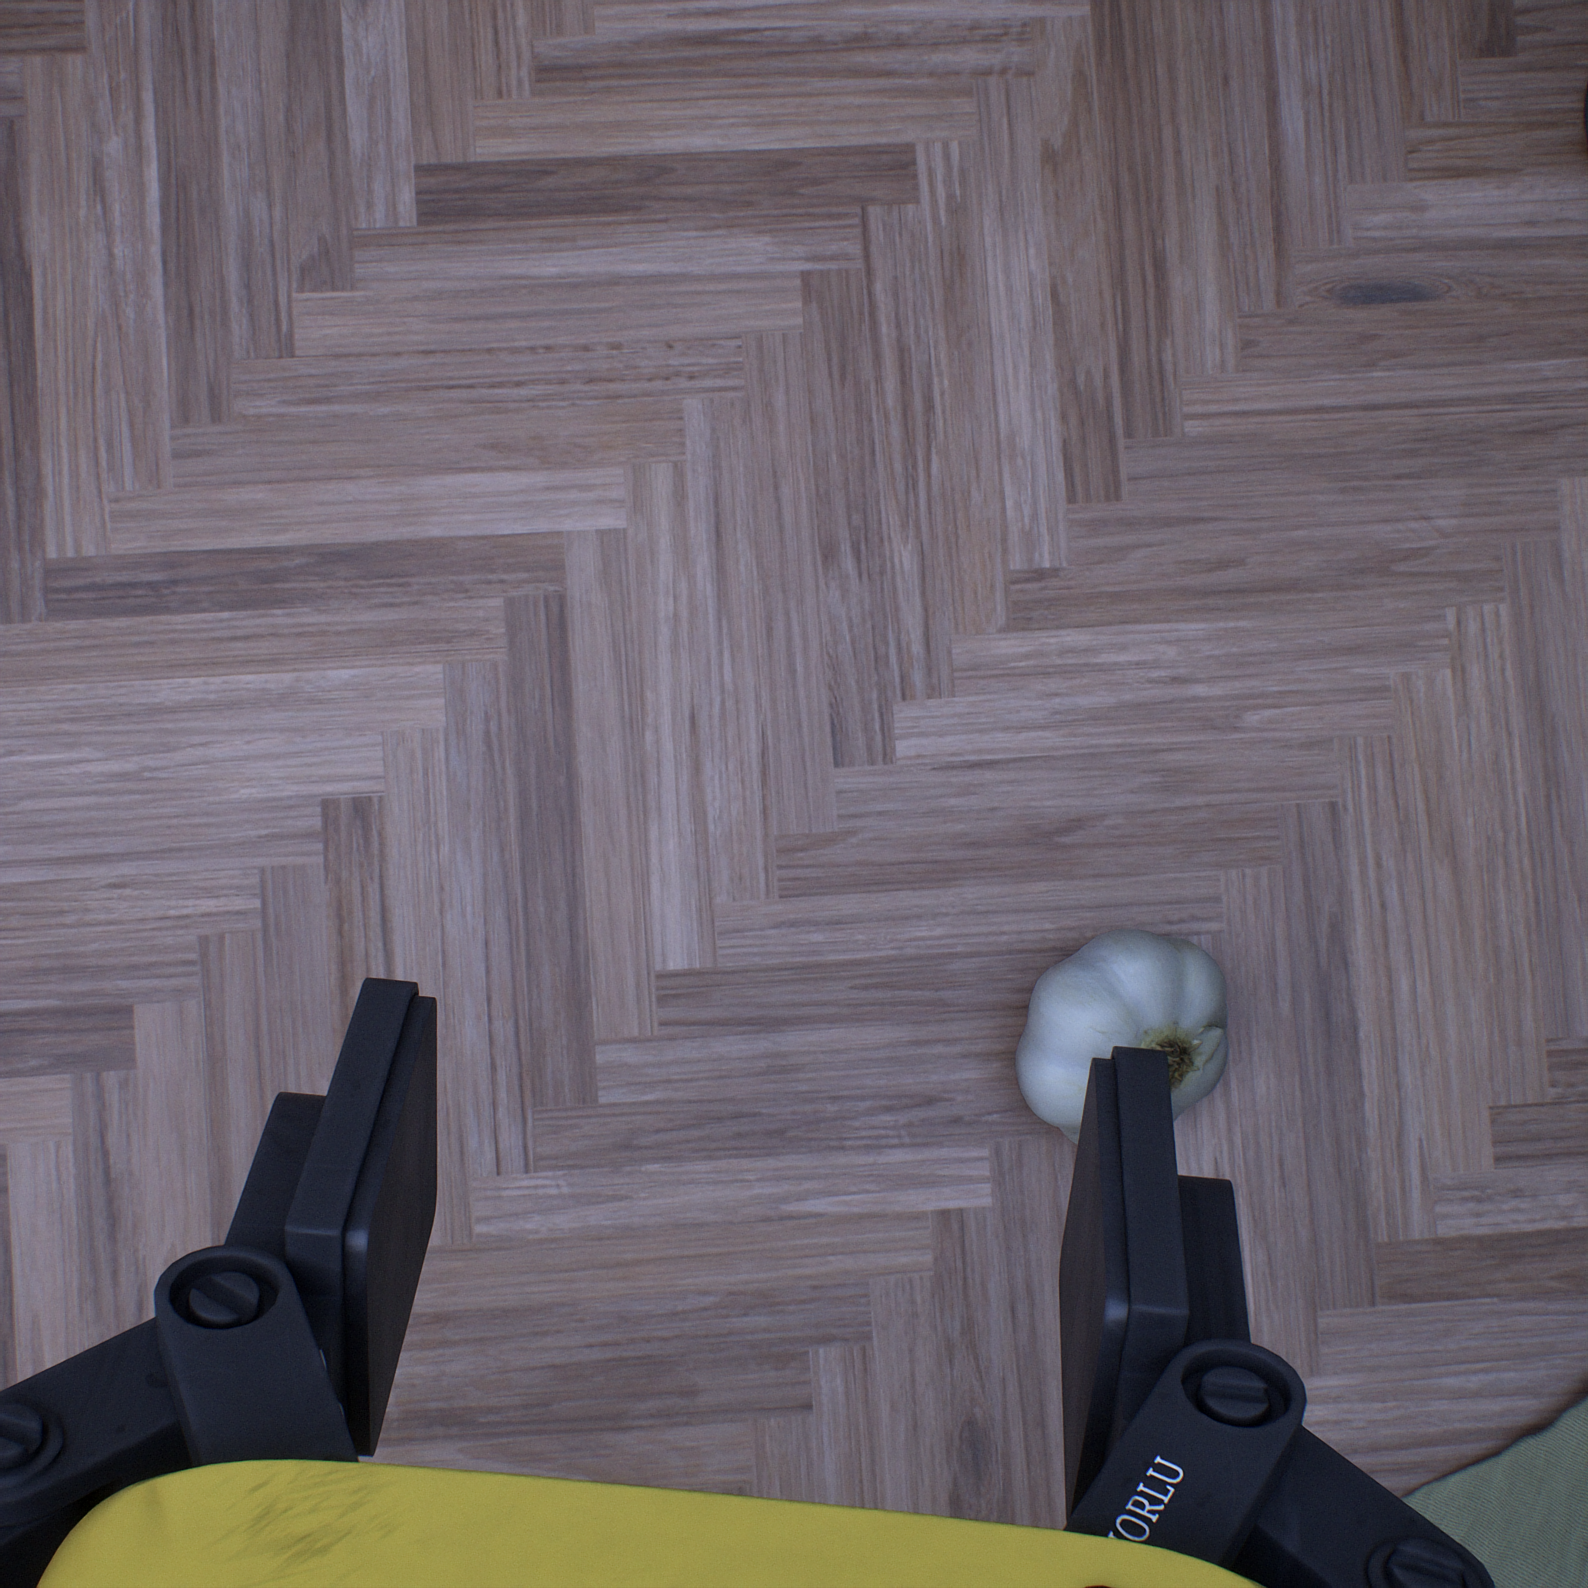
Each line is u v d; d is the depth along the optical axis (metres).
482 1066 0.605
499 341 0.619
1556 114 0.640
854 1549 0.210
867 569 0.620
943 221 0.628
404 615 0.612
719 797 0.614
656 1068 0.608
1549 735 0.628
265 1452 0.225
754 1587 0.205
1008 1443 0.607
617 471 0.618
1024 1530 0.214
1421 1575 0.225
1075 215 0.630
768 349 0.623
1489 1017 0.622
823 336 0.624
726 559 0.618
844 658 0.618
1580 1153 0.621
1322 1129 0.617
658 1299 0.604
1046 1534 0.214
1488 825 0.625
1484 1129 0.620
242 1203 0.258
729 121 0.626
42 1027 0.599
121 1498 0.212
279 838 0.606
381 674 0.611
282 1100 0.271
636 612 0.616
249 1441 0.226
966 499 0.623
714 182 0.625
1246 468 0.628
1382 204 0.635
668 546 0.617
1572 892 0.625
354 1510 0.211
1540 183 0.638
